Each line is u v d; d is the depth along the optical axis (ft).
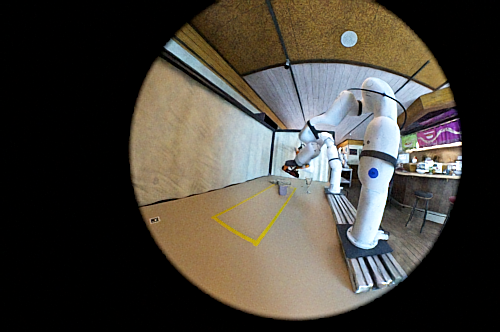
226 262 0.428
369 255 0.471
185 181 1.171
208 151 1.779
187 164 1.257
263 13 1.299
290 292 0.292
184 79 0.893
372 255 0.462
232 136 2.558
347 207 1.656
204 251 0.426
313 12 1.292
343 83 4.522
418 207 2.631
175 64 0.566
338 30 1.763
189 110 1.182
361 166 0.689
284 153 5.173
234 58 3.030
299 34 2.169
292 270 0.504
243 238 0.803
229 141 2.445
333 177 2.607
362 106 1.163
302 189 3.141
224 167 2.267
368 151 0.633
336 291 0.269
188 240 0.429
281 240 0.902
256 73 4.283
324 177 4.561
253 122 3.540
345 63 3.140
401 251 1.250
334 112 1.176
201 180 1.542
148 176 0.480
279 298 0.235
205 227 0.728
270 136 5.140
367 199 0.741
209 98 1.600
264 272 0.446
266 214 1.455
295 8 1.201
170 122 0.868
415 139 6.113
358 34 1.668
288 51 2.986
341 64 3.286
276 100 7.257
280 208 1.743
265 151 4.766
